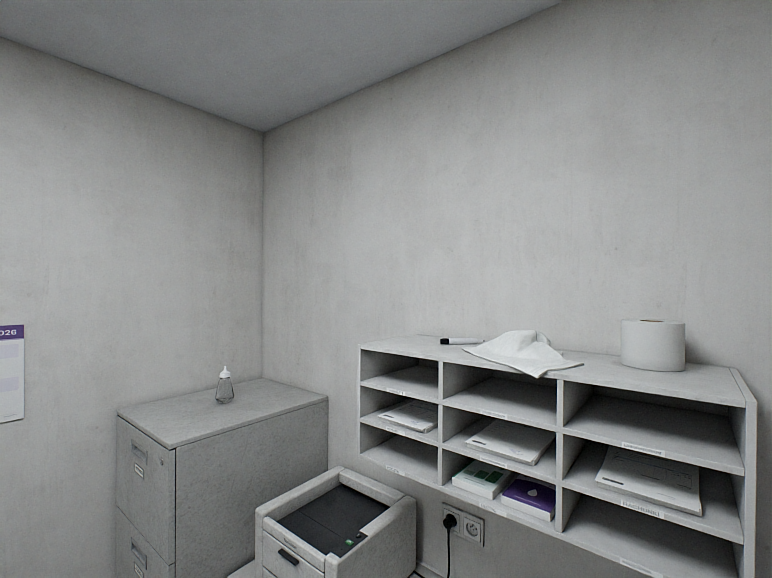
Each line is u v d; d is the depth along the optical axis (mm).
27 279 1200
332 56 1234
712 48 801
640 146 881
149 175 1469
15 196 1177
